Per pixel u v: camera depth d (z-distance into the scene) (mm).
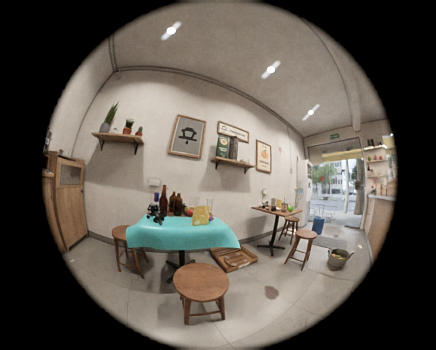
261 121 1879
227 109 1544
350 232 901
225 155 1319
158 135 1102
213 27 403
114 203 823
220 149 1299
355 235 682
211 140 1397
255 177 1697
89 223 570
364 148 854
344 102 775
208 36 560
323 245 990
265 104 1903
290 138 2376
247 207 1599
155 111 1075
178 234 531
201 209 666
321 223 1438
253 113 1800
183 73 1207
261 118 1890
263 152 1807
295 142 2506
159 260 849
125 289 256
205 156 1350
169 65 1018
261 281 668
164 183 1119
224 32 489
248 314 284
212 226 661
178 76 1194
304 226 2083
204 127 1338
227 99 1561
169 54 791
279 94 1505
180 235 534
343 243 731
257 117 1839
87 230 518
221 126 1464
